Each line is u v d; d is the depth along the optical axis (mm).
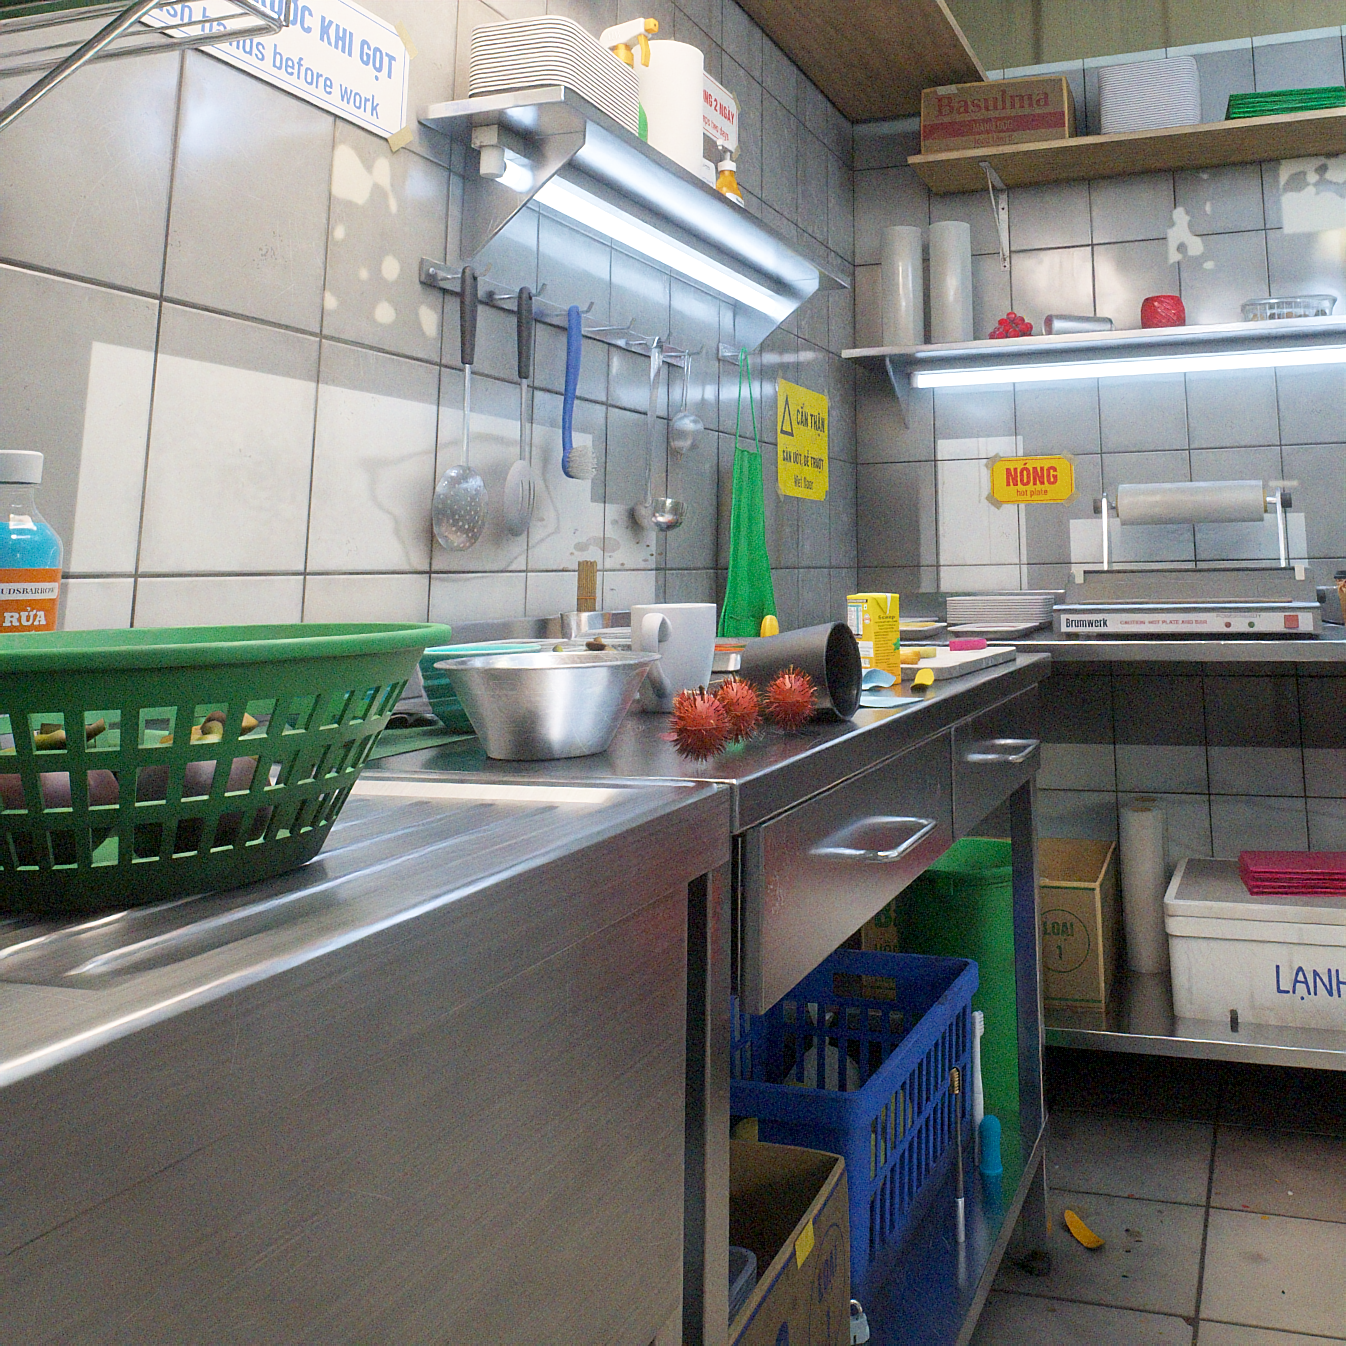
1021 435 2914
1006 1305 1680
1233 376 2802
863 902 1047
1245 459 2765
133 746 511
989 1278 1422
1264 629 2157
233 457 1195
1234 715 2684
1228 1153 2101
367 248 1396
